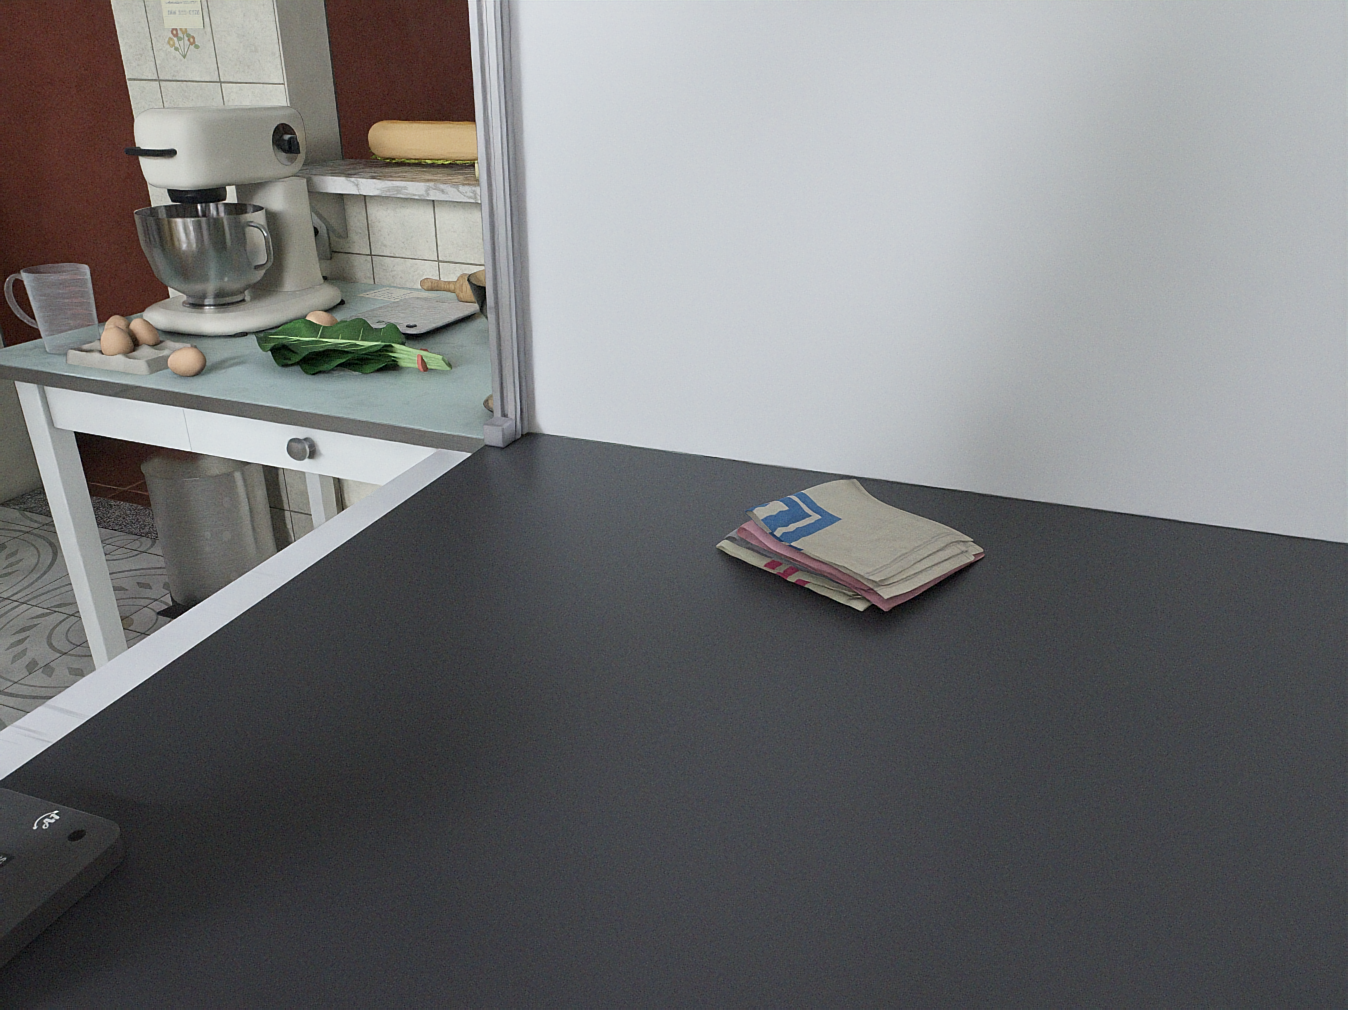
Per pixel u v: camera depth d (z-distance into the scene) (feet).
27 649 6.875
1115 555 1.914
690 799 1.250
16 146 9.292
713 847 1.174
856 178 2.001
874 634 1.627
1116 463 2.063
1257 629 1.667
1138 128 1.810
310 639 1.578
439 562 1.831
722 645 1.587
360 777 1.276
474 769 1.295
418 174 6.116
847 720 1.409
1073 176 1.875
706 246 2.156
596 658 1.544
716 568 1.831
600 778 1.284
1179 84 1.763
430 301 5.867
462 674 1.496
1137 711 1.444
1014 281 1.984
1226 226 1.828
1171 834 1.210
